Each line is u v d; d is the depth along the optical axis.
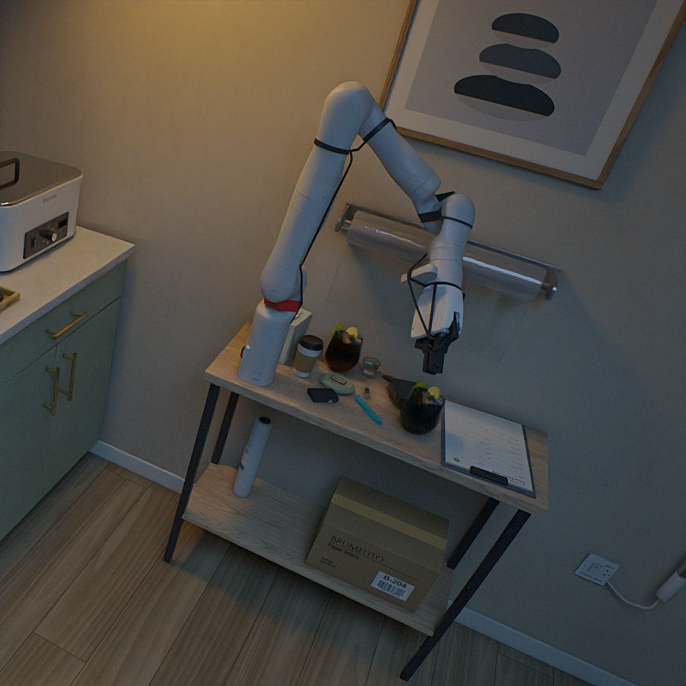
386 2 1.433
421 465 1.566
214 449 2.267
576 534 1.779
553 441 1.699
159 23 1.728
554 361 1.607
